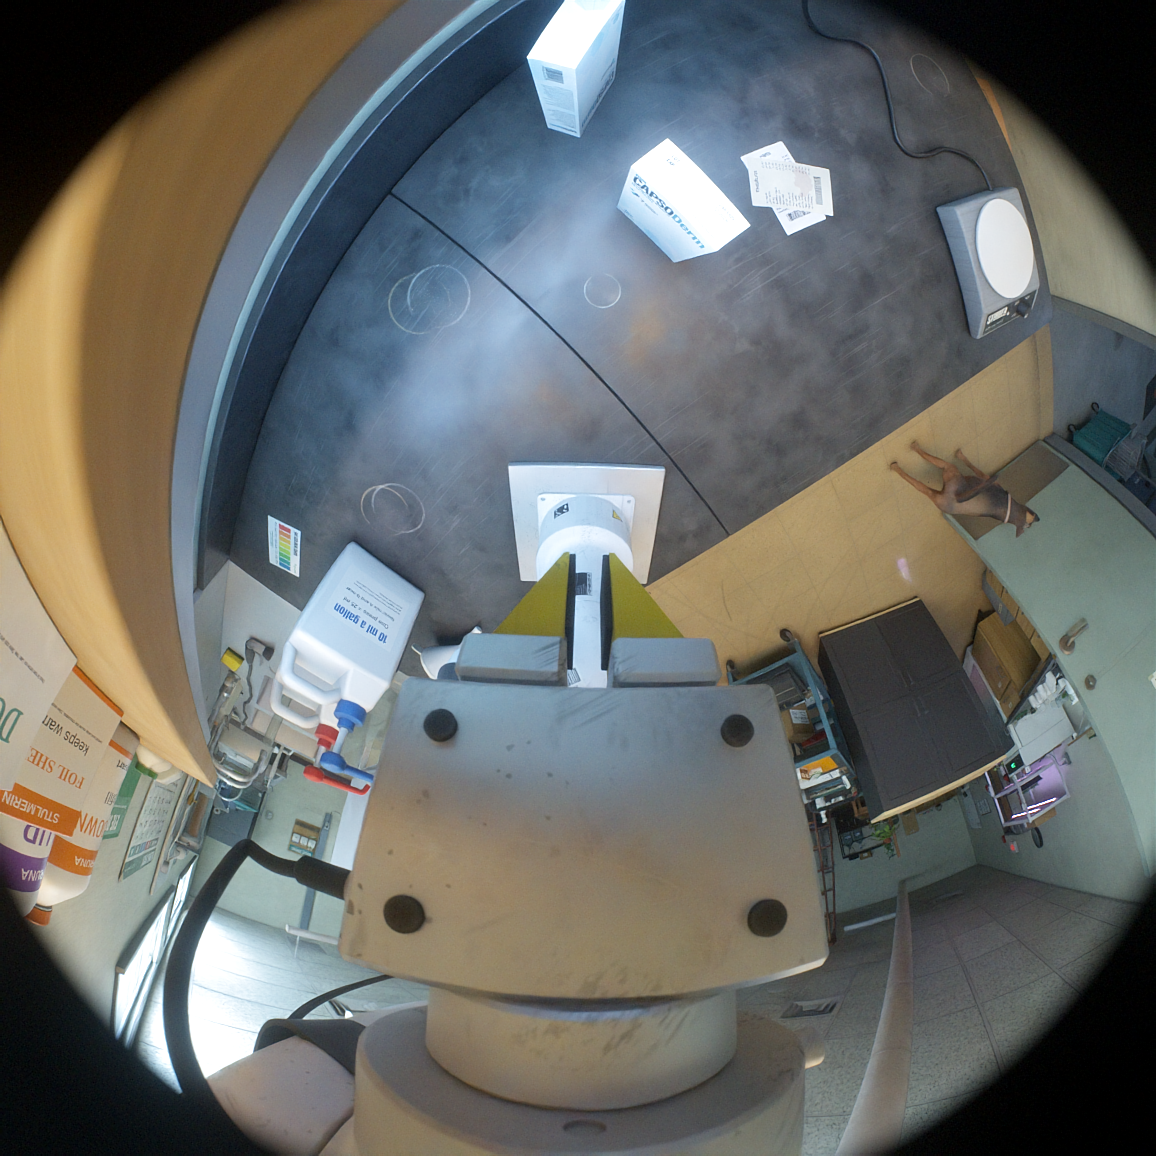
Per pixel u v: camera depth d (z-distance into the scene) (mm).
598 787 54
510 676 77
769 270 290
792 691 2057
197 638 591
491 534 553
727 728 59
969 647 2277
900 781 1299
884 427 397
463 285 317
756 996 2313
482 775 55
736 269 295
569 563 114
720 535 544
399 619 560
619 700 66
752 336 346
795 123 157
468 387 401
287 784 4404
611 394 408
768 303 316
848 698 1744
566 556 115
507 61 123
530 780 54
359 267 286
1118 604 484
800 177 204
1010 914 1222
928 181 150
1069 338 568
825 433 418
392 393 400
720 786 53
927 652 1625
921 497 1399
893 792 1285
